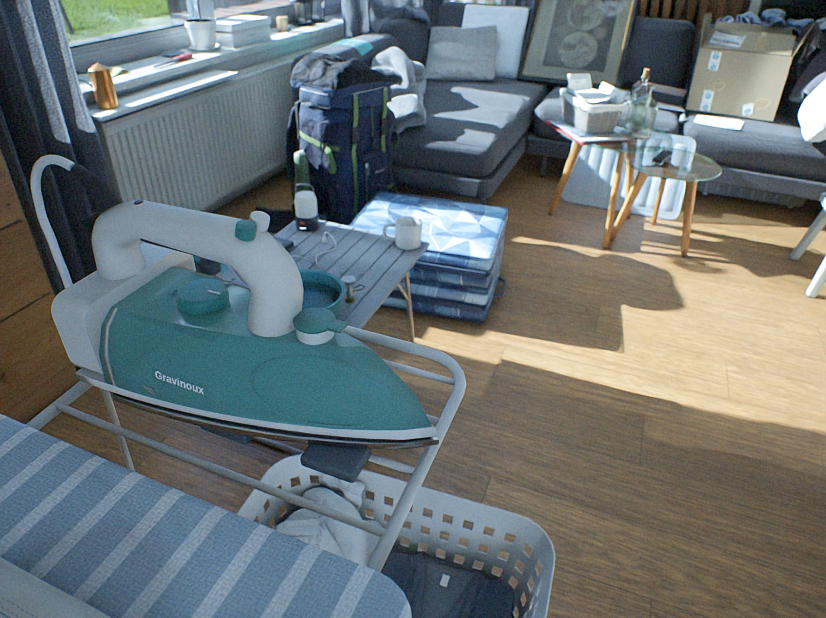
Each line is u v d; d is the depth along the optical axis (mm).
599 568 1267
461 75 3340
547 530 1348
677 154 2789
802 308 2185
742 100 2846
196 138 2388
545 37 3435
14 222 1403
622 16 3307
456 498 1099
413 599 1063
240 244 368
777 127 2771
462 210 2195
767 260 2508
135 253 437
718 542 1325
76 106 1785
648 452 1558
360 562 1062
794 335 2033
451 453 1542
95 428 1581
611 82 3295
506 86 3302
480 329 2020
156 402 427
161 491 362
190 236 380
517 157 3001
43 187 1751
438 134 2551
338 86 2057
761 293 2271
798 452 1563
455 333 1997
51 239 456
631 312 2133
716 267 2440
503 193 3057
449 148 2517
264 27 2808
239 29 2646
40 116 1715
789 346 1977
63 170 1809
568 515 1384
